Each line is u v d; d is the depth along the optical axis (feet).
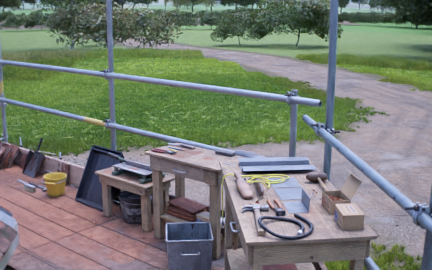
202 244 11.776
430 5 149.334
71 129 62.389
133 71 115.378
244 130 62.308
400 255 30.948
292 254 7.959
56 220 15.210
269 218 8.442
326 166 11.426
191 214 13.548
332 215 8.716
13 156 19.813
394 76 111.654
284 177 10.650
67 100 81.799
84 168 17.601
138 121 66.758
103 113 72.071
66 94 86.036
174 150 13.704
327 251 8.000
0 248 10.353
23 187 17.790
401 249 31.883
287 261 7.978
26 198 16.812
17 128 63.272
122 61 138.756
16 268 12.341
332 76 10.978
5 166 19.656
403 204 7.035
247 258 7.988
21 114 71.385
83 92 88.895
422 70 134.251
